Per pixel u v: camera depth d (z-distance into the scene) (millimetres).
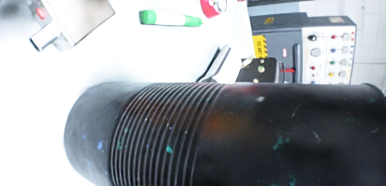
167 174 77
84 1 121
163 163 79
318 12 2109
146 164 84
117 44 186
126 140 95
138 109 103
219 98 88
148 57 227
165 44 254
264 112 72
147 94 113
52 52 129
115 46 184
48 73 127
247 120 72
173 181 75
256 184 59
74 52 146
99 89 143
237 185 62
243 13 593
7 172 96
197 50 330
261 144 64
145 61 223
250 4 2228
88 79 160
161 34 246
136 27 208
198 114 85
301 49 1806
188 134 80
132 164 89
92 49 162
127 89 127
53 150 130
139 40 213
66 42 118
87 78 159
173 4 266
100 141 104
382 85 2094
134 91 121
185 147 77
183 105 92
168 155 79
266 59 465
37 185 115
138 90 120
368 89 63
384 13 1642
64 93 140
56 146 132
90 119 118
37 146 118
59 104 136
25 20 108
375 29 1807
